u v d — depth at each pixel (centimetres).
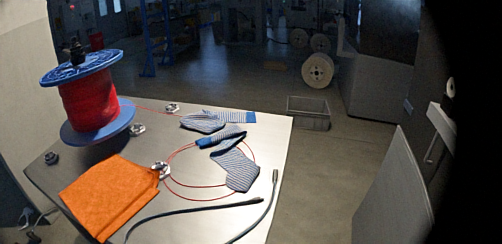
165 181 45.6
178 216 37.7
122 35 761.4
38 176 46.9
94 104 49.6
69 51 48.5
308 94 239.0
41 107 101.3
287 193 126.5
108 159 51.6
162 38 336.3
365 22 138.1
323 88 251.1
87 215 36.5
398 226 46.0
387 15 124.0
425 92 51.9
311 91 245.4
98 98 50.1
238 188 41.8
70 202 38.9
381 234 56.2
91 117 50.4
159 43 322.2
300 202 119.0
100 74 49.3
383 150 143.3
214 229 34.9
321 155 151.4
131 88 297.3
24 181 91.0
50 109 107.9
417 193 40.6
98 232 33.3
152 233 34.5
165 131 62.2
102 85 50.4
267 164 47.6
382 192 67.7
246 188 41.5
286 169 144.4
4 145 78.2
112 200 40.2
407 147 53.7
